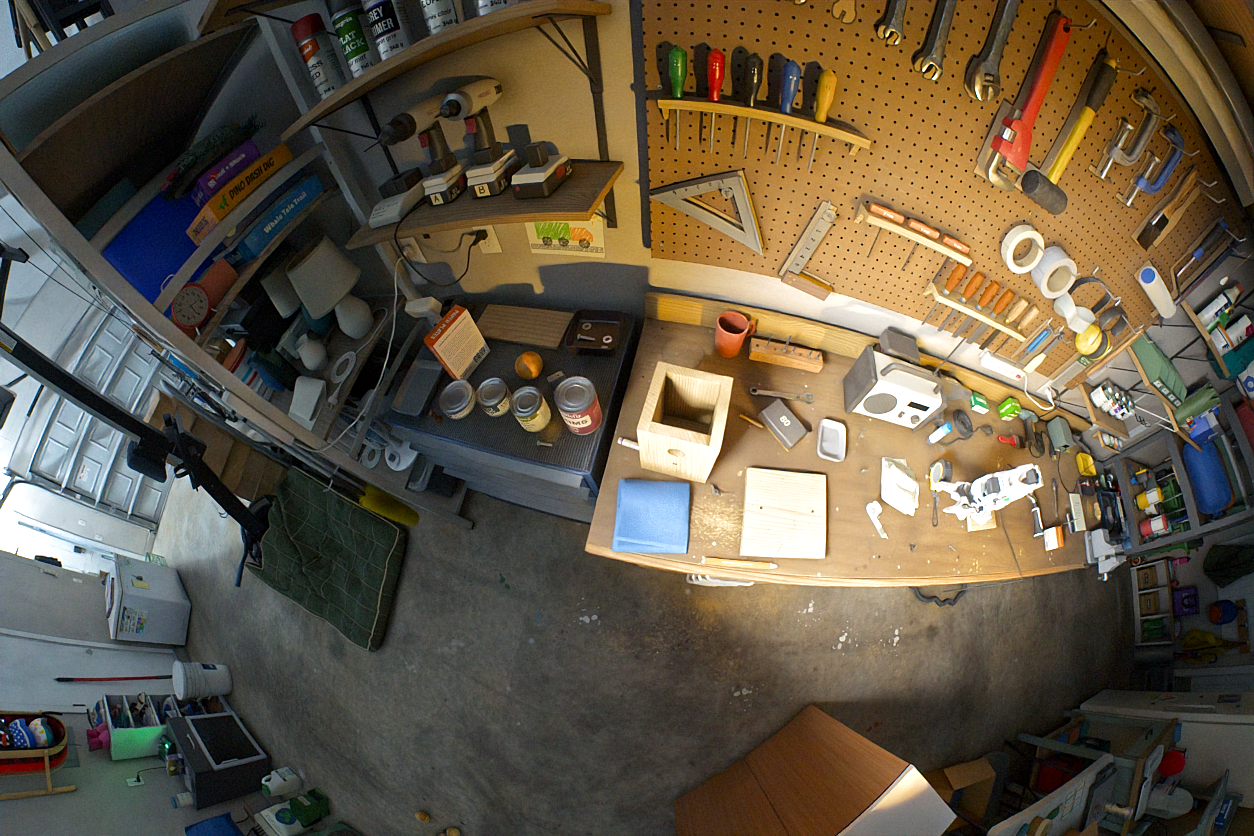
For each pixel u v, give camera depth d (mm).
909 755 787
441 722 1062
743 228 620
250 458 1286
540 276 927
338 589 1241
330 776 704
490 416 802
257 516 1125
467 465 884
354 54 222
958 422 725
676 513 675
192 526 1426
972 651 993
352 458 806
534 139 543
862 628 1225
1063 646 732
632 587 1437
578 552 1522
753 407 795
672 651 1285
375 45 237
